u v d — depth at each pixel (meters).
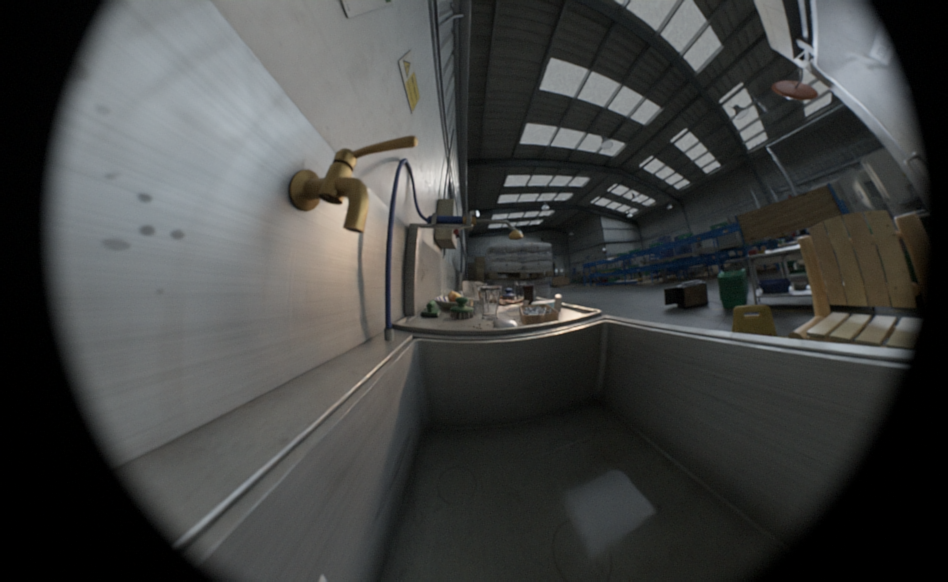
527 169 7.619
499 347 0.329
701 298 1.366
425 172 0.761
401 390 0.187
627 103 3.522
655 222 10.606
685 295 1.584
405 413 0.172
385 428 0.108
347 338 0.187
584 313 0.490
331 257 0.184
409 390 0.217
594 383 0.300
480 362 0.313
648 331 0.216
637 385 0.188
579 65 2.659
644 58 1.925
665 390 0.126
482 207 11.437
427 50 0.438
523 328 0.384
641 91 2.906
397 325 0.354
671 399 0.107
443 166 1.252
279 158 0.086
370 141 0.278
